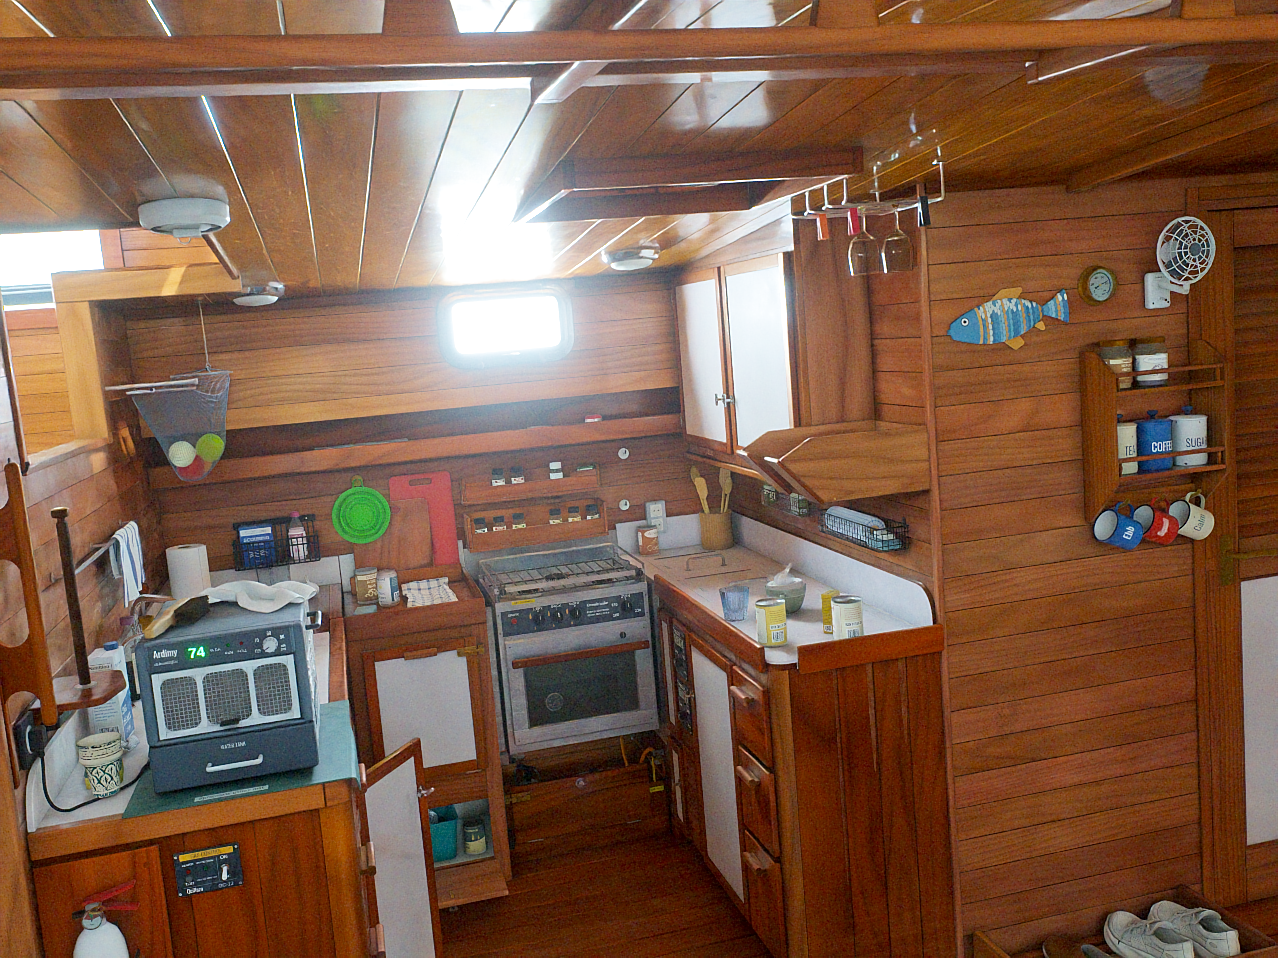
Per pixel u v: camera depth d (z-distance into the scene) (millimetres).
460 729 3697
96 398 3128
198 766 2190
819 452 2827
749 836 3126
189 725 2187
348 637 3576
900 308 2972
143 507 3635
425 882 3037
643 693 3861
